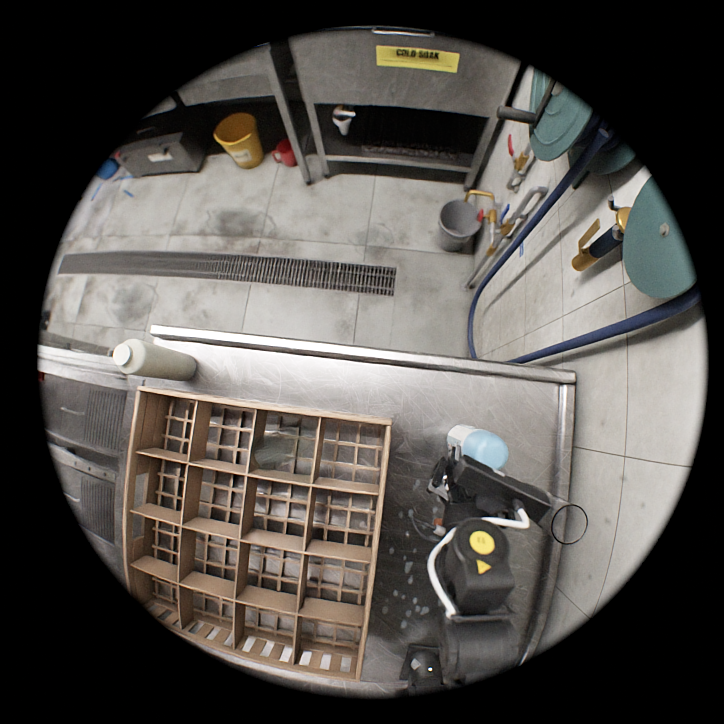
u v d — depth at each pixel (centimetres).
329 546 51.6
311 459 57.8
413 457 58.5
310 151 166.9
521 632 52.3
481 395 59.9
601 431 49.7
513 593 53.9
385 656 52.6
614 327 42.9
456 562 27.3
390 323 150.0
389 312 150.9
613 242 44.4
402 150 140.9
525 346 85.5
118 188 169.7
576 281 62.2
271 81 98.9
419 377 60.8
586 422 54.3
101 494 68.5
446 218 147.6
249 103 175.5
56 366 63.7
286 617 53.3
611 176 49.4
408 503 57.3
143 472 53.9
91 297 158.1
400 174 162.6
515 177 93.3
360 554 50.0
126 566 47.2
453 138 142.3
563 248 68.2
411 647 52.2
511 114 52.1
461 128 146.4
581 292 60.1
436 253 154.9
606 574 40.2
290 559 55.3
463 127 146.5
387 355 59.4
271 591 51.9
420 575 55.1
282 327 151.3
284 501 58.0
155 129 139.4
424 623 53.6
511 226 94.3
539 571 54.3
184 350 63.1
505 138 113.5
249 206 162.5
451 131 141.3
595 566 43.6
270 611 53.9
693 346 31.6
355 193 161.5
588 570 45.1
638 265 35.0
